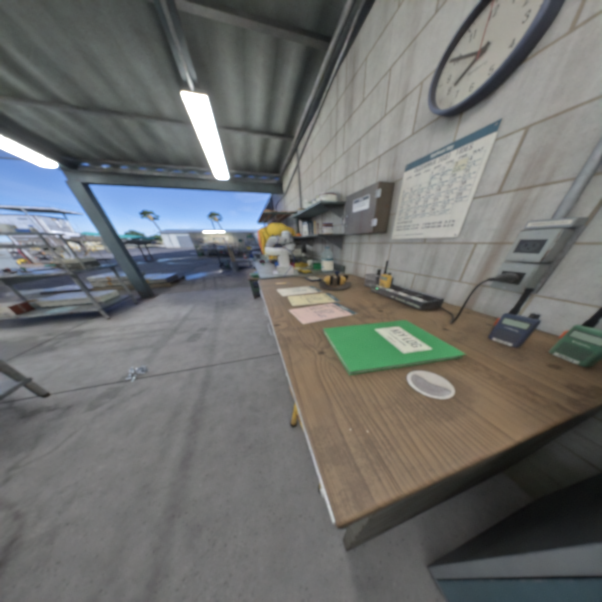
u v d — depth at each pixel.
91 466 0.736
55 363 1.387
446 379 0.336
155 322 2.086
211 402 1.022
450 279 0.719
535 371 0.353
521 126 0.464
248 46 1.099
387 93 0.796
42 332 1.891
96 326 2.009
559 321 0.477
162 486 0.671
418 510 0.455
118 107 1.477
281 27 0.975
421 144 0.708
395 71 0.741
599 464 0.467
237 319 2.128
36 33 0.977
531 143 0.455
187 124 1.627
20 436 0.857
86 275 5.477
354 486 0.192
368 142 0.963
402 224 0.870
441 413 0.271
